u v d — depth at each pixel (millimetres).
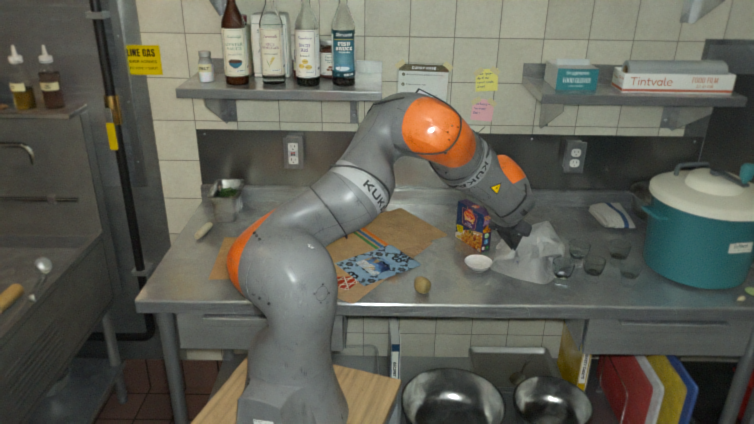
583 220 2128
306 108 2111
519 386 2165
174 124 2135
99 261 2193
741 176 1592
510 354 2485
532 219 2129
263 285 1077
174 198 2253
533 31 2002
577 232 2040
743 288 1725
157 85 2078
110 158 2167
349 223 1190
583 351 1705
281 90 1801
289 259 1073
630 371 2065
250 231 1157
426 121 1208
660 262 1754
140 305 1628
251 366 1196
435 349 2539
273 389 1160
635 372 2025
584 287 1717
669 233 1700
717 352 1705
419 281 1653
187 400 2550
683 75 1815
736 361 2563
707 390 2363
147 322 2404
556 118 2125
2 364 1631
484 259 1821
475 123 2132
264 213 2140
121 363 2456
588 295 1678
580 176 2214
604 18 1984
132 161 2171
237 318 1634
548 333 2504
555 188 2233
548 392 2221
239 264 1119
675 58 2038
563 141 2158
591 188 2233
